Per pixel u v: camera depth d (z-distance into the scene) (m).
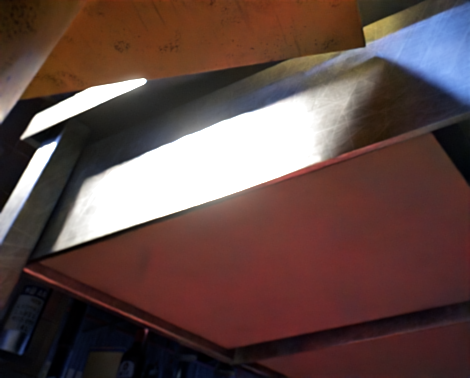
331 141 0.385
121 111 0.601
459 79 0.361
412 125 0.353
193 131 0.501
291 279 0.555
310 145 0.395
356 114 0.392
